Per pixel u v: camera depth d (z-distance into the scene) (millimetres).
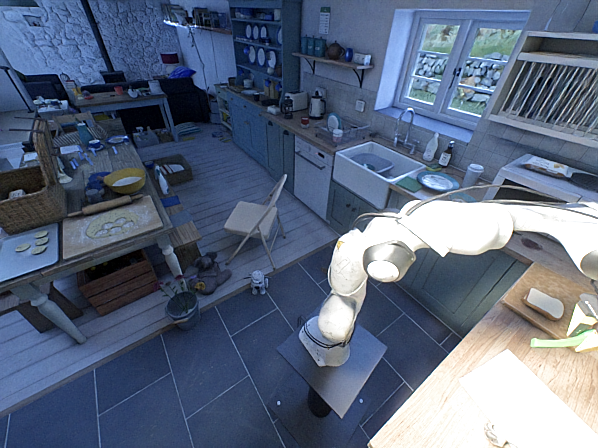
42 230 1553
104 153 2383
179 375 1629
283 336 1839
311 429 1426
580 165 1433
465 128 2082
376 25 2123
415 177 1857
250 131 3795
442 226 524
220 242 2564
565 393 809
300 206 3073
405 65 2304
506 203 579
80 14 5340
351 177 2112
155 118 4652
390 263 559
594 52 1267
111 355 1712
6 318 1896
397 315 1991
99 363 1673
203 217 2864
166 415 1469
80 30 5457
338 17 2397
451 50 1998
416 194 1681
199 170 3694
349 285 724
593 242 468
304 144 2528
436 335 1875
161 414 1472
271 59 3431
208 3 4463
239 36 3541
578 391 814
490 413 759
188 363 1685
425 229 539
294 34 2823
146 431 1412
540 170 1366
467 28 1851
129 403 1509
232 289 2137
